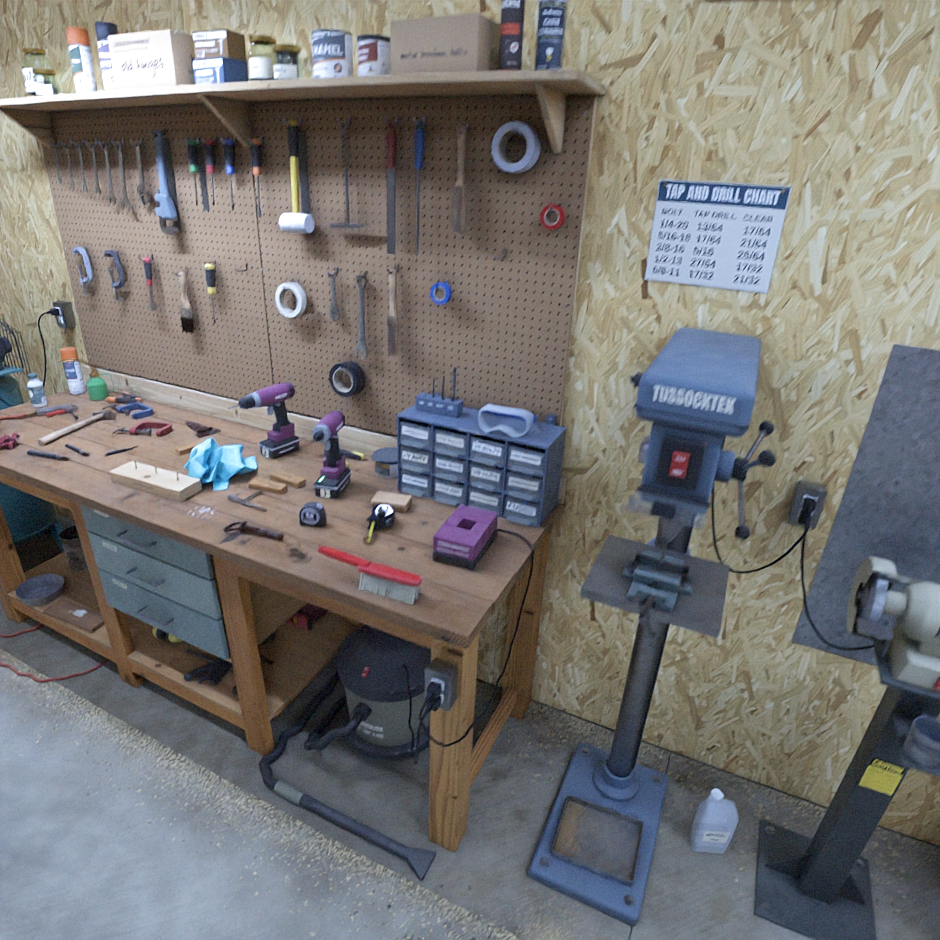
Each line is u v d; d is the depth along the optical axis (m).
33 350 2.893
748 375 1.152
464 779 1.691
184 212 2.120
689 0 1.299
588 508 1.901
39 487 1.926
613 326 1.652
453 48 1.349
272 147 1.867
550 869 1.703
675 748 2.115
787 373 1.507
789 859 1.709
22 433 2.230
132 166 2.144
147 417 2.419
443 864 1.749
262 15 1.738
